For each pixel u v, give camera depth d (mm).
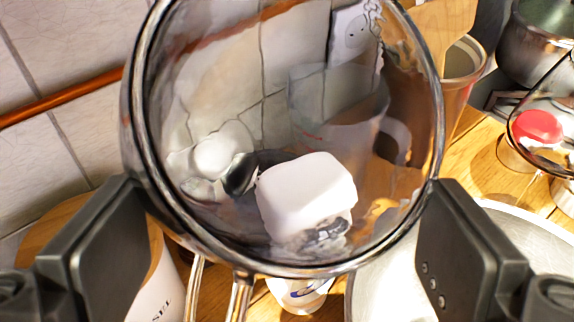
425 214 114
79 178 395
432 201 109
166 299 377
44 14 294
